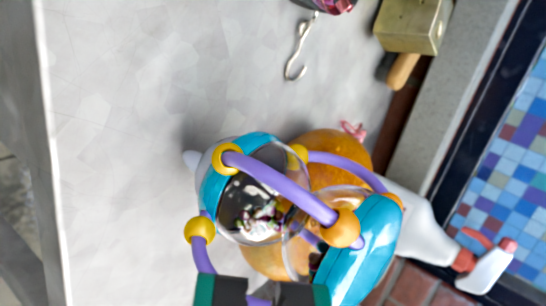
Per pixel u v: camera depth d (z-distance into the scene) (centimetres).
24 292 42.8
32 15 17.4
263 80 33.3
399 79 51.2
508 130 63.4
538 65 58.4
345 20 40.1
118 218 27.1
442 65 57.1
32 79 19.4
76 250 25.4
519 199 65.4
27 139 22.4
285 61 34.7
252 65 31.2
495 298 69.1
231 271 45.9
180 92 26.3
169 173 29.2
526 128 61.8
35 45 18.1
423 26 40.7
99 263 27.6
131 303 32.9
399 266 77.5
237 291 10.4
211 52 26.9
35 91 19.6
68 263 25.3
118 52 21.3
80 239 25.2
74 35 19.0
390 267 78.6
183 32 24.2
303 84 39.2
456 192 68.0
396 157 65.9
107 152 23.7
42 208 24.2
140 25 21.6
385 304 82.1
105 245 27.3
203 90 28.0
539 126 60.6
